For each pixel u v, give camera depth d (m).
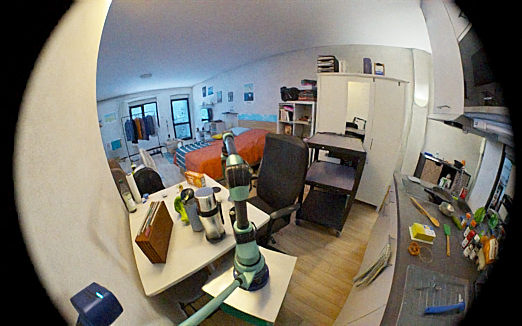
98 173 0.468
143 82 3.110
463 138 0.763
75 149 0.247
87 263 0.137
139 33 0.899
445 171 1.127
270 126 3.362
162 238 0.563
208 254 0.599
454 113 0.309
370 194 1.783
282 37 1.804
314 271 1.120
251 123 3.762
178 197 0.787
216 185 1.206
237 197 0.399
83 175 0.293
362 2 0.598
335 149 1.155
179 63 2.519
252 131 3.427
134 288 0.317
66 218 0.124
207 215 0.577
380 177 1.625
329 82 1.725
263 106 3.376
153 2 0.508
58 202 0.106
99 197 0.407
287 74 2.664
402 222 0.496
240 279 0.391
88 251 0.170
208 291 0.501
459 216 0.343
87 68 0.270
